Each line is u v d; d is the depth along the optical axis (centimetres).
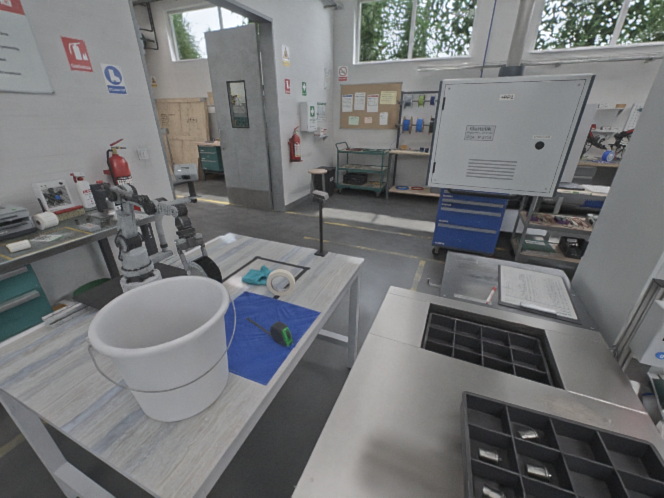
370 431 56.5
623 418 58.9
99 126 219.7
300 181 513.4
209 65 434.5
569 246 279.8
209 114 709.8
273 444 143.0
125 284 114.4
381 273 296.3
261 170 462.0
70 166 207.7
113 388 81.9
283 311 113.6
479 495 46.7
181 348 62.7
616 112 420.5
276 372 86.9
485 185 126.4
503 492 45.4
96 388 81.9
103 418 73.8
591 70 414.5
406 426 57.4
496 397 63.2
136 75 237.3
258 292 125.9
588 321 90.7
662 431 71.7
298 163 496.5
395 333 81.7
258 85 408.3
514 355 81.6
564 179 297.0
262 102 417.1
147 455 65.8
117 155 224.2
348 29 518.7
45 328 104.7
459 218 301.8
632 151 94.4
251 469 133.0
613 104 418.6
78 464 134.8
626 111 416.0
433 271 300.1
